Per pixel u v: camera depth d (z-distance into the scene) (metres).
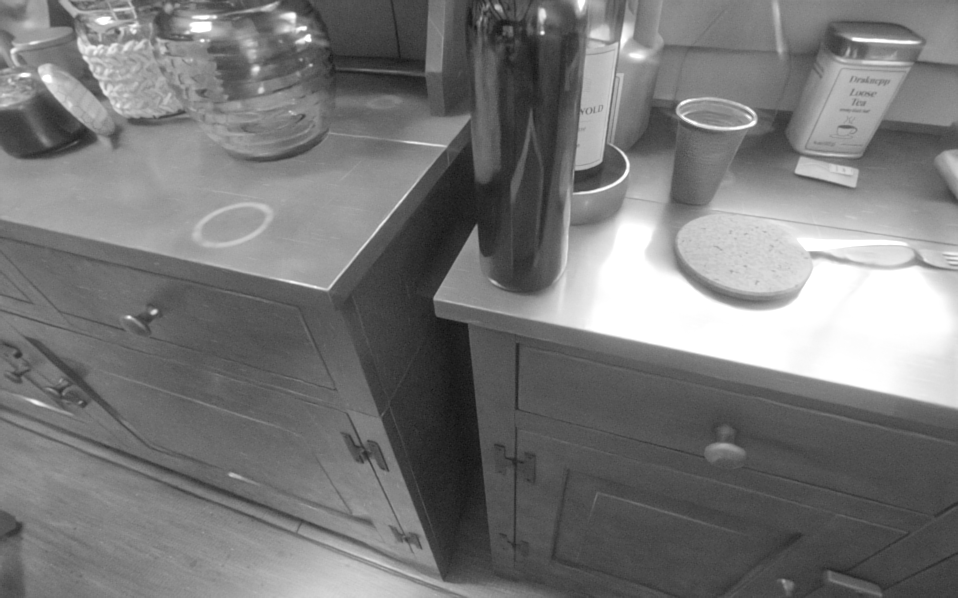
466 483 0.975
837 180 0.476
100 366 0.707
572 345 0.361
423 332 0.574
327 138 0.508
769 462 0.414
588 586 0.815
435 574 0.920
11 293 0.606
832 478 0.402
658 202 0.466
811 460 0.394
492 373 0.456
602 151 0.430
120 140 0.528
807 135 0.515
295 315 0.412
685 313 0.354
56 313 0.602
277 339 0.454
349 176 0.444
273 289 0.349
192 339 0.519
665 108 0.633
